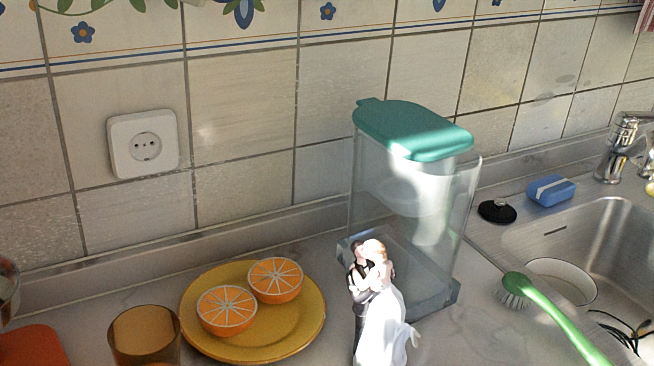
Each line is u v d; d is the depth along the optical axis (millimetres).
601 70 1083
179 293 754
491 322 743
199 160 742
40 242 687
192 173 748
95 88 630
